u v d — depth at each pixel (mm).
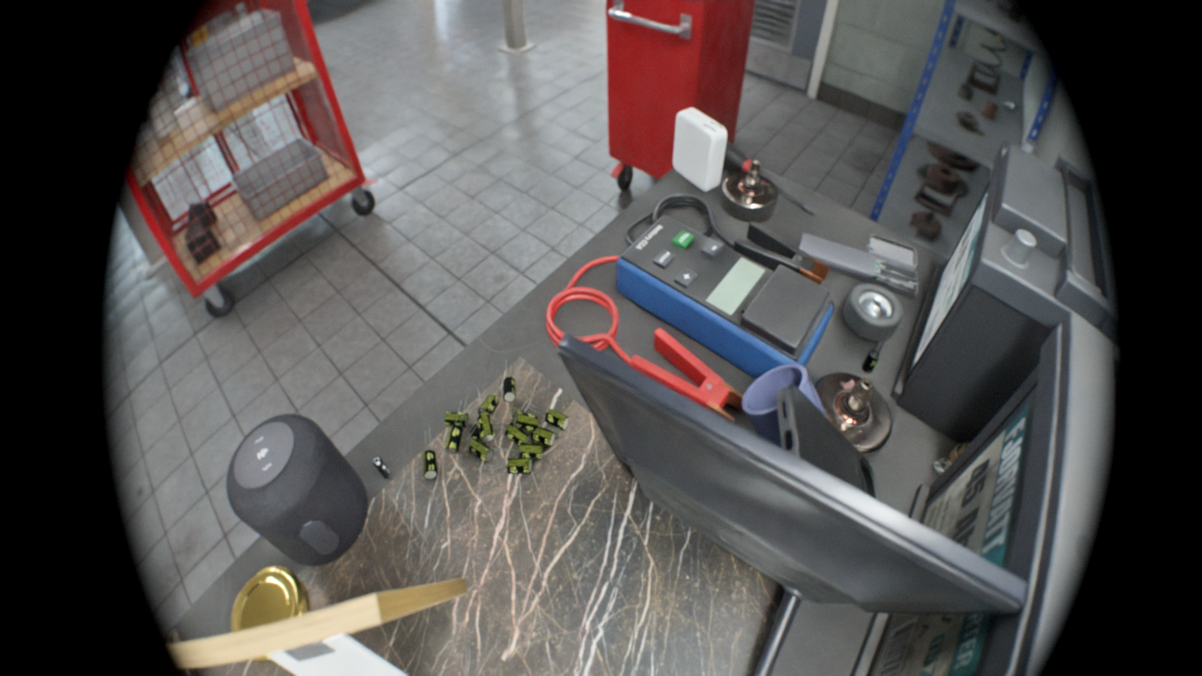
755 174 610
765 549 236
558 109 2847
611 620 338
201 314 1855
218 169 2655
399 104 3003
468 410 451
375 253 2048
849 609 339
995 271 314
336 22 4431
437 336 1740
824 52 2711
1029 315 311
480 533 379
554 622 338
